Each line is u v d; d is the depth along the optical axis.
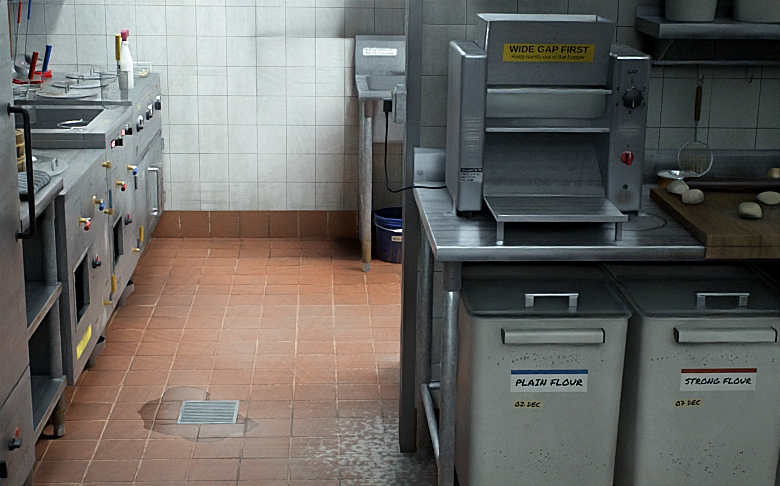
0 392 3.117
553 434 3.181
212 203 6.462
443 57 3.646
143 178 5.658
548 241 3.044
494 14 3.357
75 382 4.078
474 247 2.995
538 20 3.364
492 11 3.621
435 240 3.038
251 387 4.476
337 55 6.312
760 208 3.181
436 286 3.821
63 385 3.972
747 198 3.416
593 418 3.176
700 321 3.123
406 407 3.911
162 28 6.222
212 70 6.290
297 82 6.333
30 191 3.246
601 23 3.163
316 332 5.073
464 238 3.059
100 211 4.543
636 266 3.522
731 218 3.184
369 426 4.150
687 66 3.700
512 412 3.157
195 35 6.241
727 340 3.102
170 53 6.255
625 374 3.329
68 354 4.028
